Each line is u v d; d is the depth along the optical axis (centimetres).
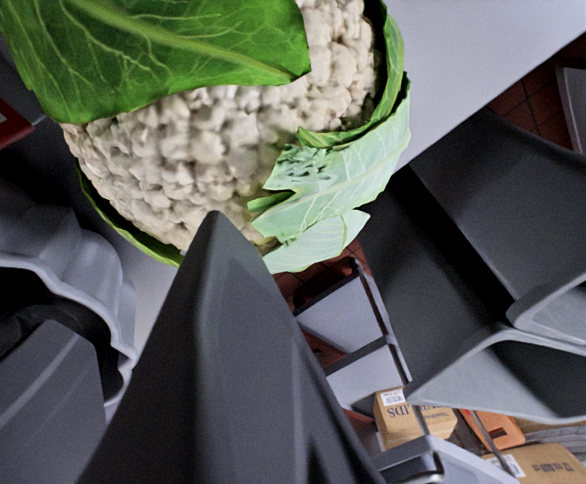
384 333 125.7
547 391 89.4
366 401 158.6
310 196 12.3
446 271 71.6
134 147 11.7
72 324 34.1
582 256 49.7
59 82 11.0
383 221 95.3
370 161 13.1
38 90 11.9
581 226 51.1
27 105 19.9
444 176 79.3
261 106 11.5
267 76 10.2
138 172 12.2
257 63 9.9
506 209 62.1
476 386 83.3
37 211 22.0
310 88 11.9
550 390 89.1
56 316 33.8
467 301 65.0
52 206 23.2
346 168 12.4
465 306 64.7
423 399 70.3
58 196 25.9
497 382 88.4
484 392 83.0
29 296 28.5
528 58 24.5
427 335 69.7
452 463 115.3
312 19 11.5
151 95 10.3
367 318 175.3
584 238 50.3
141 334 38.3
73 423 6.6
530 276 55.1
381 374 142.4
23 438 6.1
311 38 11.6
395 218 91.3
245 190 12.5
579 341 60.7
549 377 89.8
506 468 141.8
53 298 31.6
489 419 202.3
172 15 9.5
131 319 26.5
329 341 182.7
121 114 11.6
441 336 66.6
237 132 11.3
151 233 15.7
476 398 79.9
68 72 10.7
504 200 63.0
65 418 6.5
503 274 59.8
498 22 22.6
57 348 6.9
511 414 82.5
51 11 10.4
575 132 113.5
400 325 78.0
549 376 89.9
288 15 10.0
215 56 9.8
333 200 13.1
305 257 15.7
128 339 25.0
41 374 6.5
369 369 137.8
